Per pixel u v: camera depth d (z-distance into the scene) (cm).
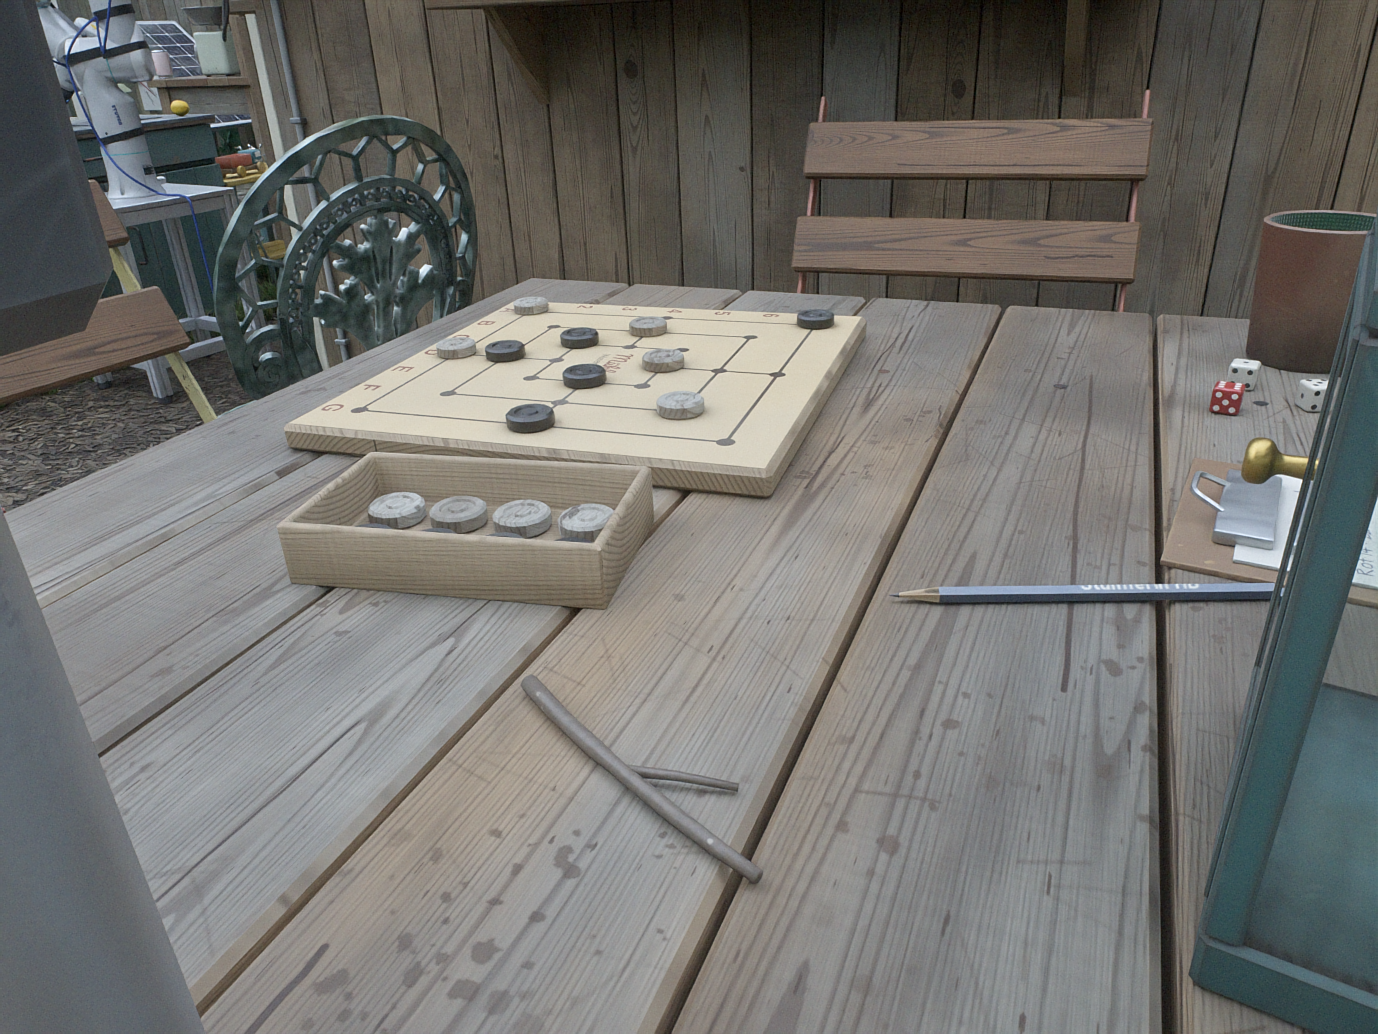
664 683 36.8
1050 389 63.4
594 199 199.9
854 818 30.2
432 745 34.3
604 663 38.1
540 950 26.3
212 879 29.1
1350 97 146.2
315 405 66.6
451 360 69.0
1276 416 57.8
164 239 349.2
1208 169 157.1
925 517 48.1
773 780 32.2
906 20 164.4
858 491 51.0
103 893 13.5
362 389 64.1
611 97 189.5
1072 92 159.0
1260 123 151.8
